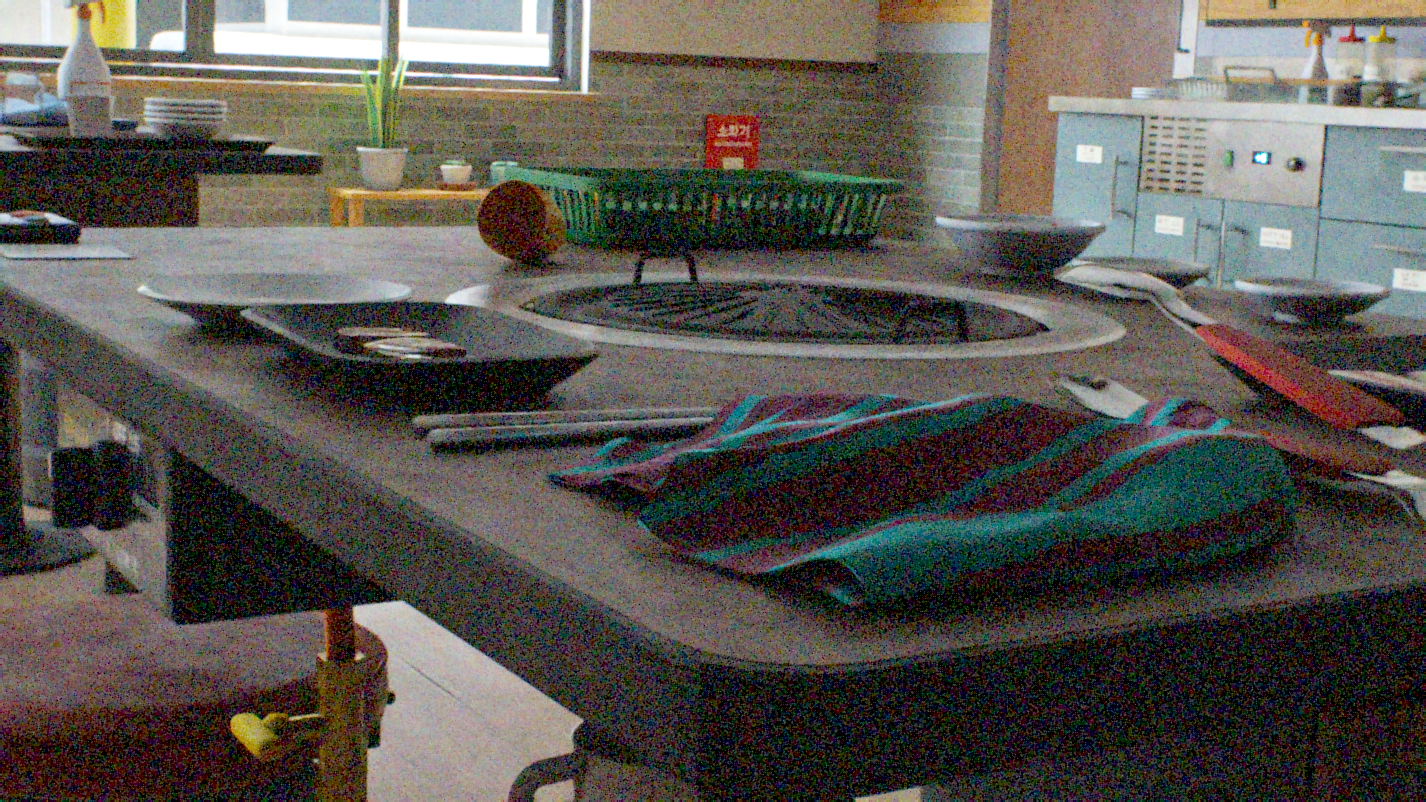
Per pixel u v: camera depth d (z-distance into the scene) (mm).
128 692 1238
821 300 1110
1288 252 4598
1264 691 510
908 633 470
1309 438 767
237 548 864
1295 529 601
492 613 535
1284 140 4591
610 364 893
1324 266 4506
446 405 766
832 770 441
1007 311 1157
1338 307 1151
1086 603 504
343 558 638
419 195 5947
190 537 852
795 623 475
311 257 1341
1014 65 6535
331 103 6078
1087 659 475
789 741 438
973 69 6636
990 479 591
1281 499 581
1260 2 5467
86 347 937
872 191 1587
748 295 1126
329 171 6111
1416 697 550
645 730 461
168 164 2820
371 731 1326
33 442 3655
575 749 940
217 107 2980
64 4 3750
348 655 1125
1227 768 574
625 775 917
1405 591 535
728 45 6786
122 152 2784
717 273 1313
